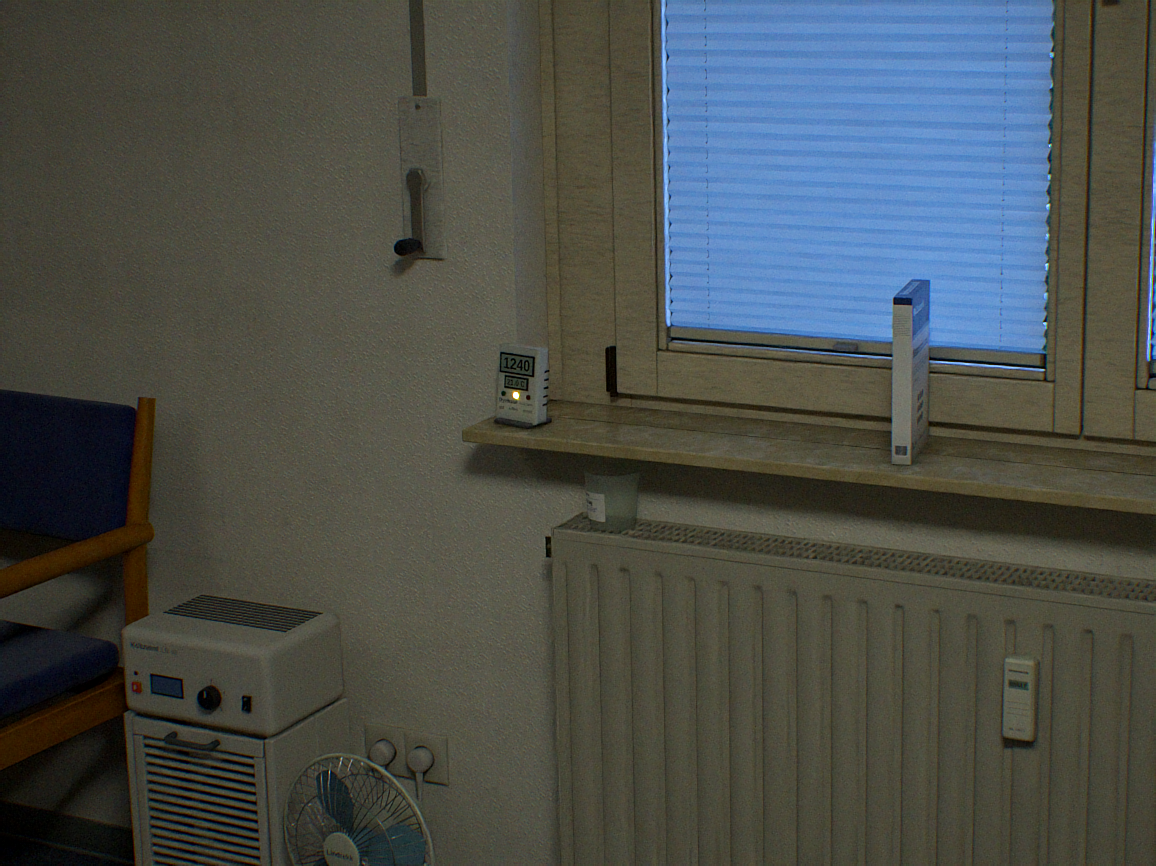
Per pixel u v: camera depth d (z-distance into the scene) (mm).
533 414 3229
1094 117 2907
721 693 3124
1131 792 2864
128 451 3562
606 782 3243
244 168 3465
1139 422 2968
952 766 2975
